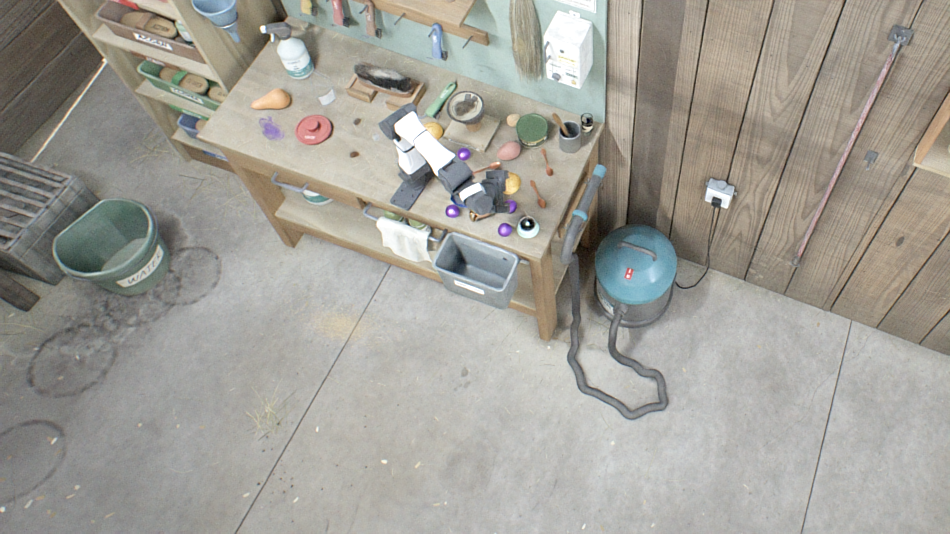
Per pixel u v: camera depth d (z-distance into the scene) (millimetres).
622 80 2904
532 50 2865
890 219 3017
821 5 2318
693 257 3780
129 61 3403
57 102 3991
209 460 3321
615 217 3734
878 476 3439
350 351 3549
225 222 3794
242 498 3263
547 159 3041
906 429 3537
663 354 3620
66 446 3328
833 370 3636
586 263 3800
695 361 3615
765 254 3534
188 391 3439
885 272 3316
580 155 3058
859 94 2551
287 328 3581
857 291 3512
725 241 3564
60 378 3442
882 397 3594
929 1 2182
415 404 3460
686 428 3478
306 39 3229
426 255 3078
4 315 3553
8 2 3626
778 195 3143
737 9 2438
